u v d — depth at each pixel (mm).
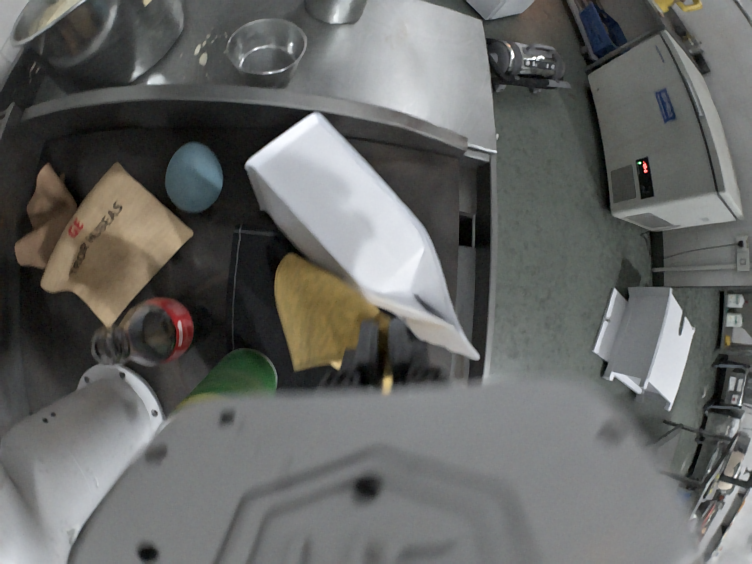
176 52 294
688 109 862
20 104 193
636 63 1110
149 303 202
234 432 53
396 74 364
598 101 1487
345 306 167
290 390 330
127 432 227
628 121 1293
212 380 202
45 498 86
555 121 1509
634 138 1276
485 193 411
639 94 1165
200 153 262
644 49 1007
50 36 109
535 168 1452
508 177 1406
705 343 2106
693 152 907
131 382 278
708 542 1189
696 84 779
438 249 373
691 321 1959
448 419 52
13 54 119
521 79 1245
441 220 375
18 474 80
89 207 212
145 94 235
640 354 1377
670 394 1356
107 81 243
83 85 223
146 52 251
